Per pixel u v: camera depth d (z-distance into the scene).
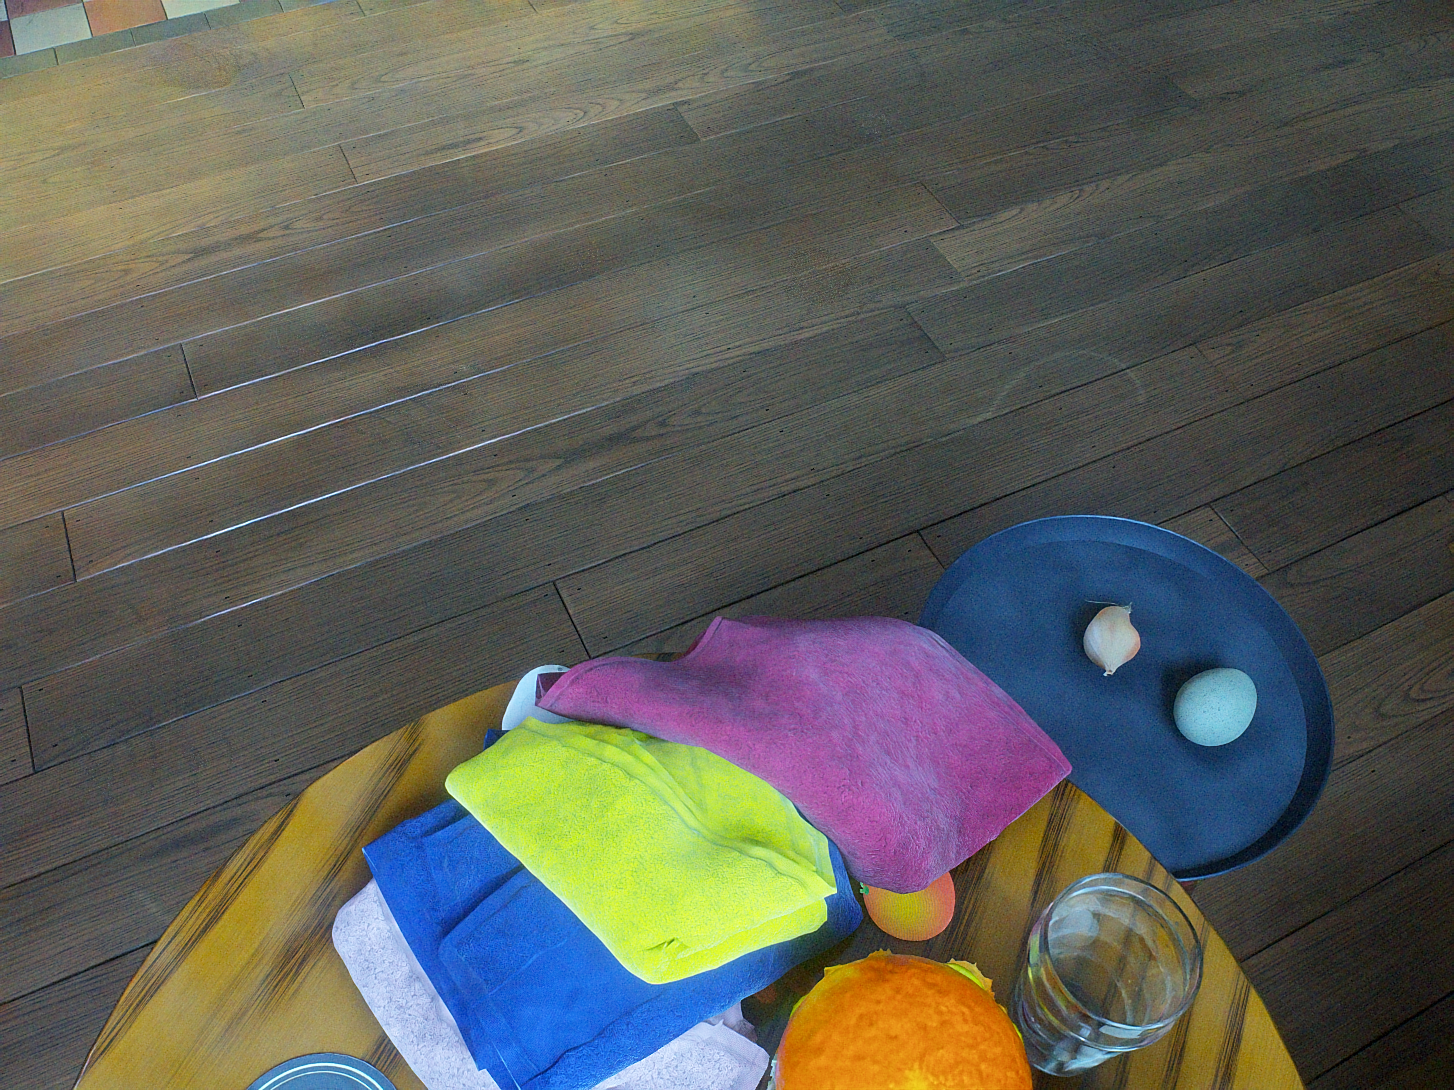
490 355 1.912
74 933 1.350
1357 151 2.295
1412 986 1.344
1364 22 2.583
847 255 2.074
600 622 1.617
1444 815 1.471
